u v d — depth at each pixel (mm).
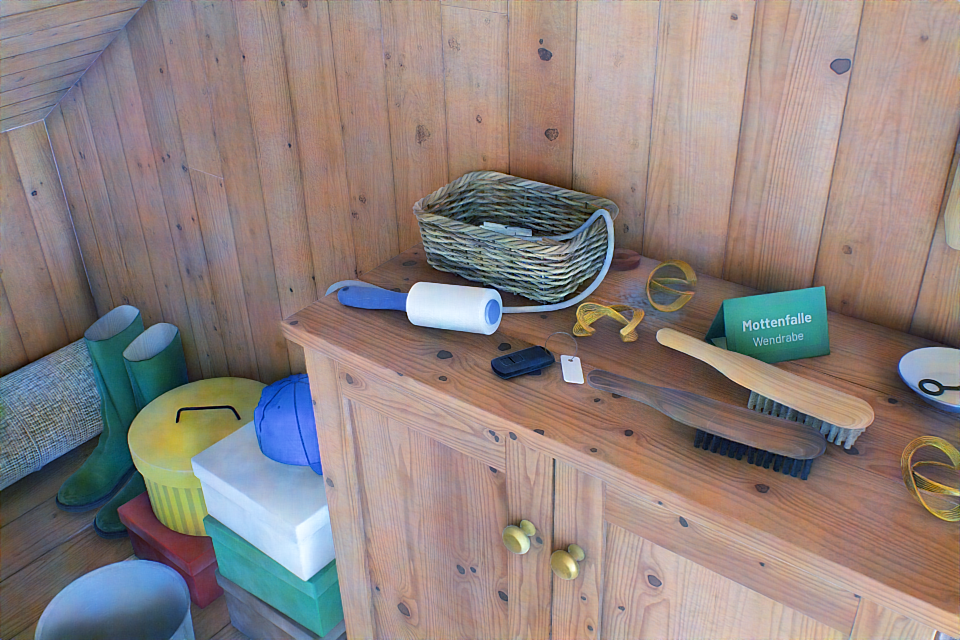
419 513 1167
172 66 1732
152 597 1570
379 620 1355
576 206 1223
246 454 1544
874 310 1085
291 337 1133
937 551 778
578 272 1152
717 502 836
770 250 1134
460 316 1045
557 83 1221
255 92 1615
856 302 1094
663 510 888
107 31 1753
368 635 1380
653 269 1169
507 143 1317
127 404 2055
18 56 1648
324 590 1487
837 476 862
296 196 1670
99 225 2185
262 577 1565
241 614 1692
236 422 1786
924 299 1043
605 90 1180
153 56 1756
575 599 1032
